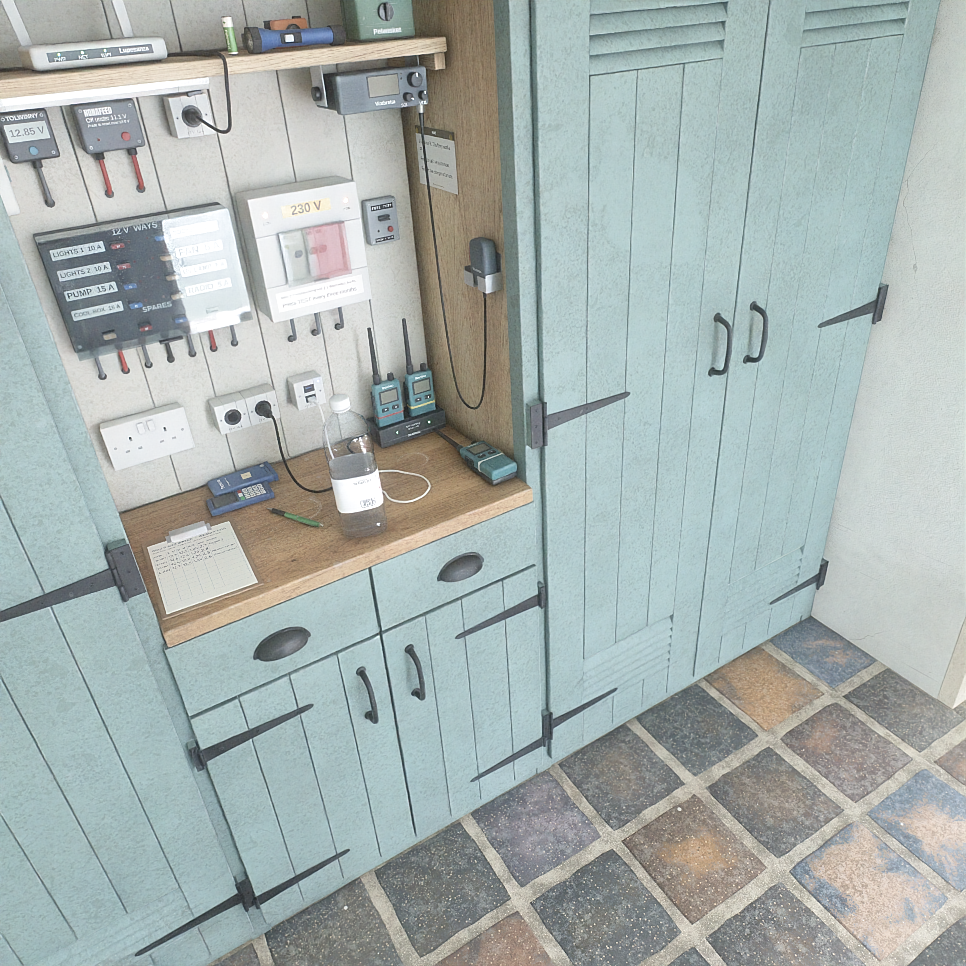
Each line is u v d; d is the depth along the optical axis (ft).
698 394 5.430
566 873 5.782
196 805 4.619
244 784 4.747
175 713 4.331
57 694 3.842
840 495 7.118
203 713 4.370
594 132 4.091
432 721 5.421
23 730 3.829
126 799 4.332
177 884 4.815
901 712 6.828
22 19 4.009
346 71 4.357
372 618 4.720
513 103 3.846
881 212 5.640
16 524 3.399
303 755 4.909
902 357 6.164
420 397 5.531
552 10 3.685
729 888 5.605
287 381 5.213
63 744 3.978
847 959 5.156
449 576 4.830
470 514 4.761
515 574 5.241
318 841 5.331
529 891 5.684
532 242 4.247
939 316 5.805
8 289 3.061
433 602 4.933
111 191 4.153
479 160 4.346
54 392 3.307
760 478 6.274
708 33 4.215
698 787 6.328
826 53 4.707
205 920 5.064
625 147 4.233
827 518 7.125
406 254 5.275
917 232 5.746
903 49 5.043
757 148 4.741
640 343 4.924
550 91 3.857
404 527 4.663
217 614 4.115
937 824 5.923
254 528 4.751
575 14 3.754
